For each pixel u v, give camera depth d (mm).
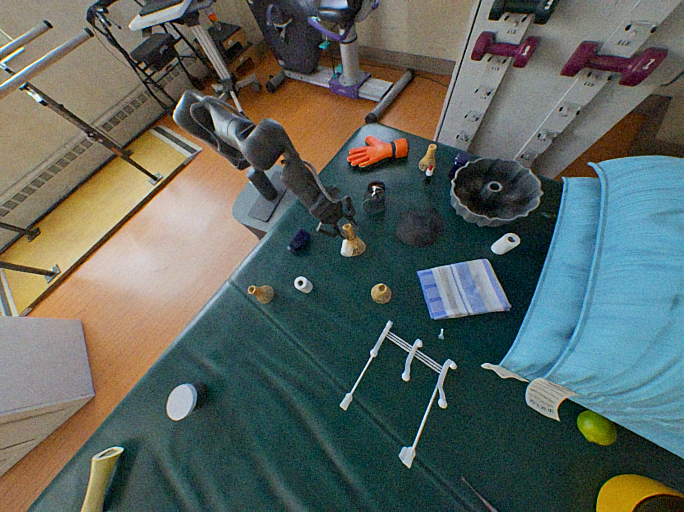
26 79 1222
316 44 1750
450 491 497
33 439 1190
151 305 1463
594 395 343
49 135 1910
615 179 425
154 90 2239
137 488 621
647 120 1277
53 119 1884
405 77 1744
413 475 518
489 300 617
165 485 613
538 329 417
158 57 1852
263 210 1196
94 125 2043
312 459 568
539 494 466
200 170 1928
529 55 690
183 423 665
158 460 641
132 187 1964
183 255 1580
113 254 1727
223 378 694
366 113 1793
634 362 295
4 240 1965
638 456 460
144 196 1879
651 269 317
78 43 1294
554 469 476
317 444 582
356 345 655
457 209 701
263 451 595
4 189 1869
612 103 712
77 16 1724
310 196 486
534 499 465
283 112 2024
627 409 327
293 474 563
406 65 1919
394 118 1706
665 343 281
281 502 549
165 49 1847
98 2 1684
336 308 712
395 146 872
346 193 887
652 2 527
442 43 1642
